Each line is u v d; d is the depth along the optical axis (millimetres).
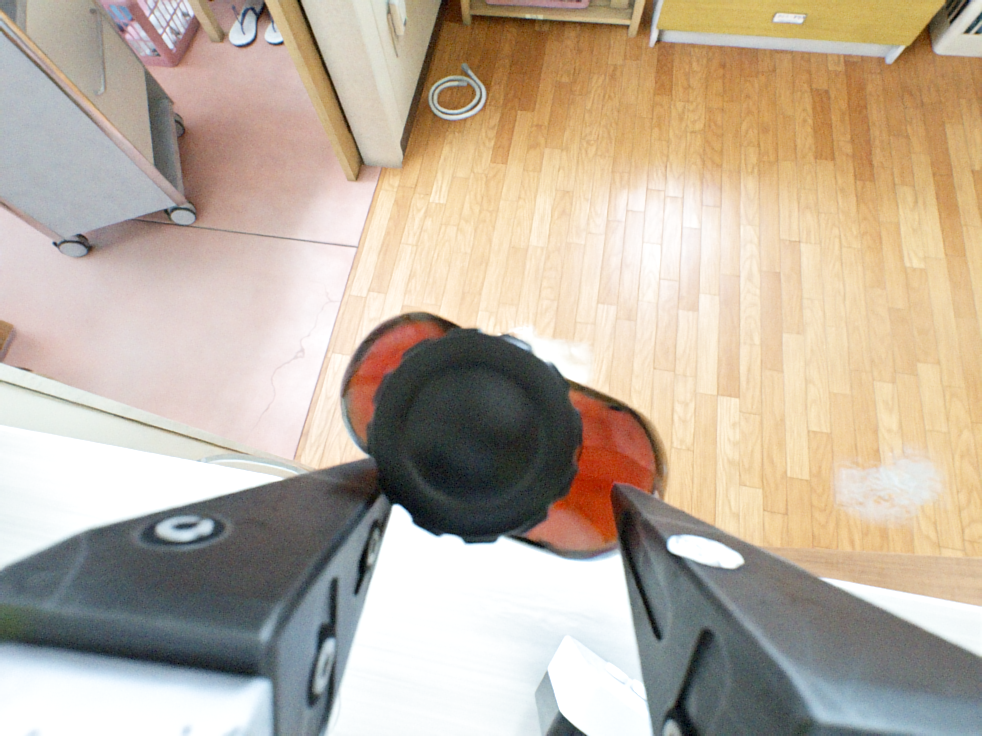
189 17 1758
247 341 1352
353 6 1053
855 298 1290
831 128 1480
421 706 310
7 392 475
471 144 1541
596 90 1586
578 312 1323
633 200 1434
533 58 1650
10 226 1538
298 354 1330
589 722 226
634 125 1529
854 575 628
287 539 53
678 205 1420
